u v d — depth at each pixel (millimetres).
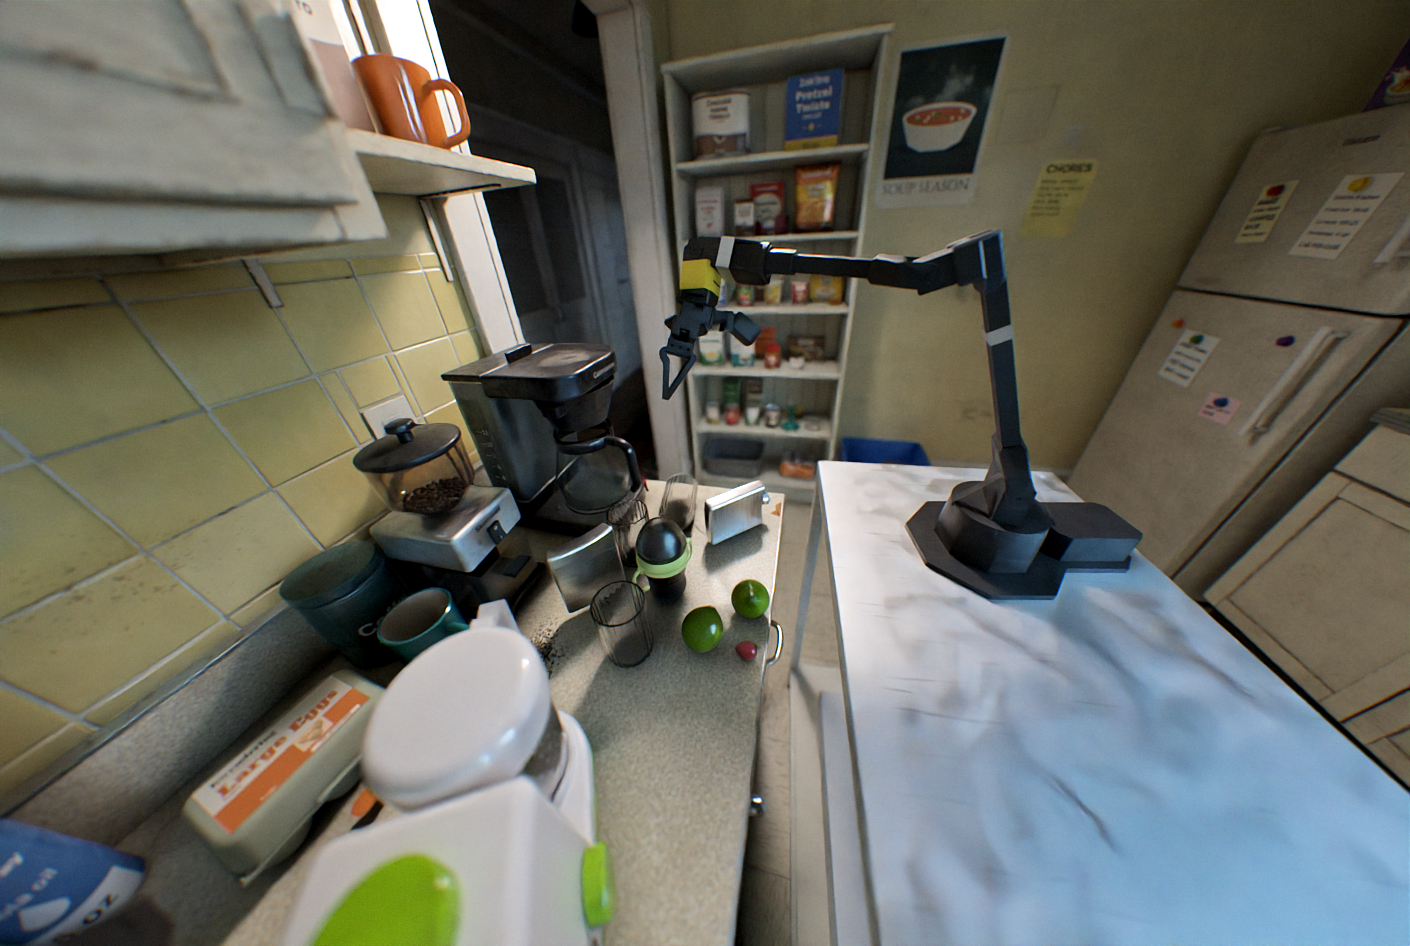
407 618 453
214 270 365
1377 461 924
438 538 429
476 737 222
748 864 885
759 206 1577
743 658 458
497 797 198
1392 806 270
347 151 243
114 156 147
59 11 132
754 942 776
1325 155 970
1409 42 929
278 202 207
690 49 1444
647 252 1532
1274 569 1122
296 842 307
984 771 314
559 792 303
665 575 479
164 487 345
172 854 311
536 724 251
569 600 493
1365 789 280
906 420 2037
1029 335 1674
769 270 470
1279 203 1067
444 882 160
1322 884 240
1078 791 297
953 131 1381
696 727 392
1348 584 960
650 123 1301
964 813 291
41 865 248
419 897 155
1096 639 409
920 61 1303
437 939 145
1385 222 855
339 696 368
